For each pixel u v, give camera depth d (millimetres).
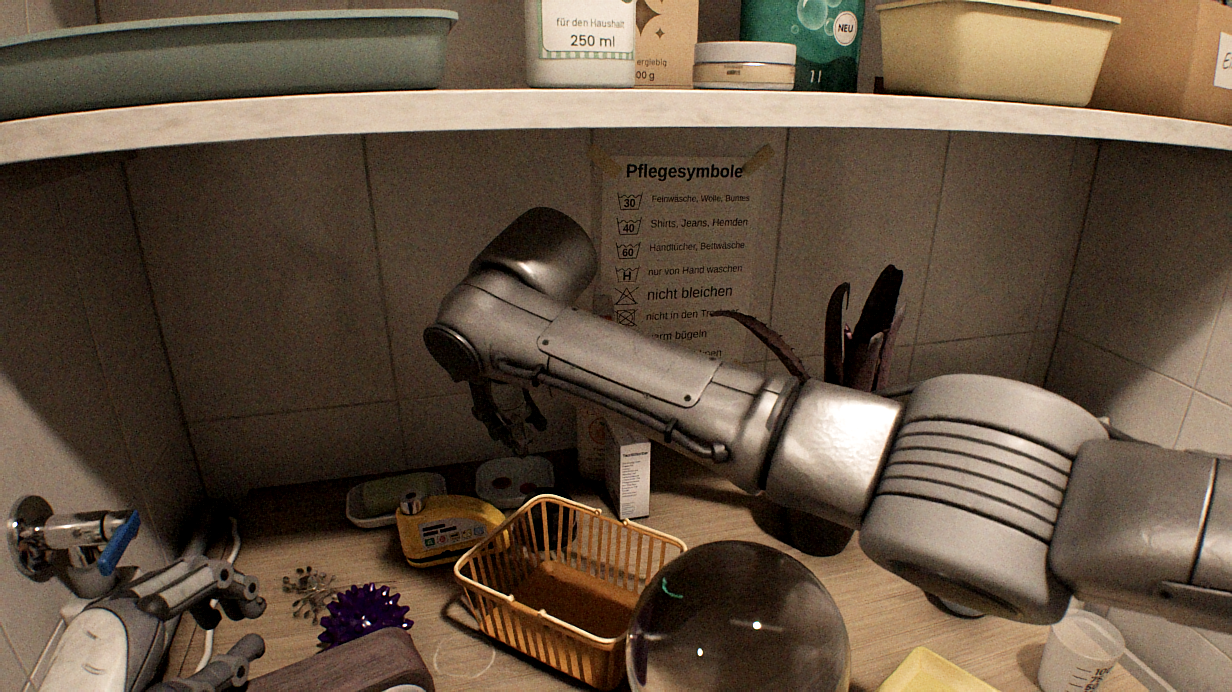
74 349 521
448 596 636
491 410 679
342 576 659
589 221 791
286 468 807
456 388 827
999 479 275
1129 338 944
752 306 896
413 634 589
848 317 946
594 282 823
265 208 690
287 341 749
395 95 349
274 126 338
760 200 838
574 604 624
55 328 494
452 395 830
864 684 538
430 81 387
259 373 754
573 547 707
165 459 686
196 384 738
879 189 880
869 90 822
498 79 704
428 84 389
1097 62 492
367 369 788
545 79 421
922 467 298
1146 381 921
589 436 799
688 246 836
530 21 414
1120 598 246
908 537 285
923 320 985
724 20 742
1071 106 511
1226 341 795
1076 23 472
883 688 511
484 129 368
